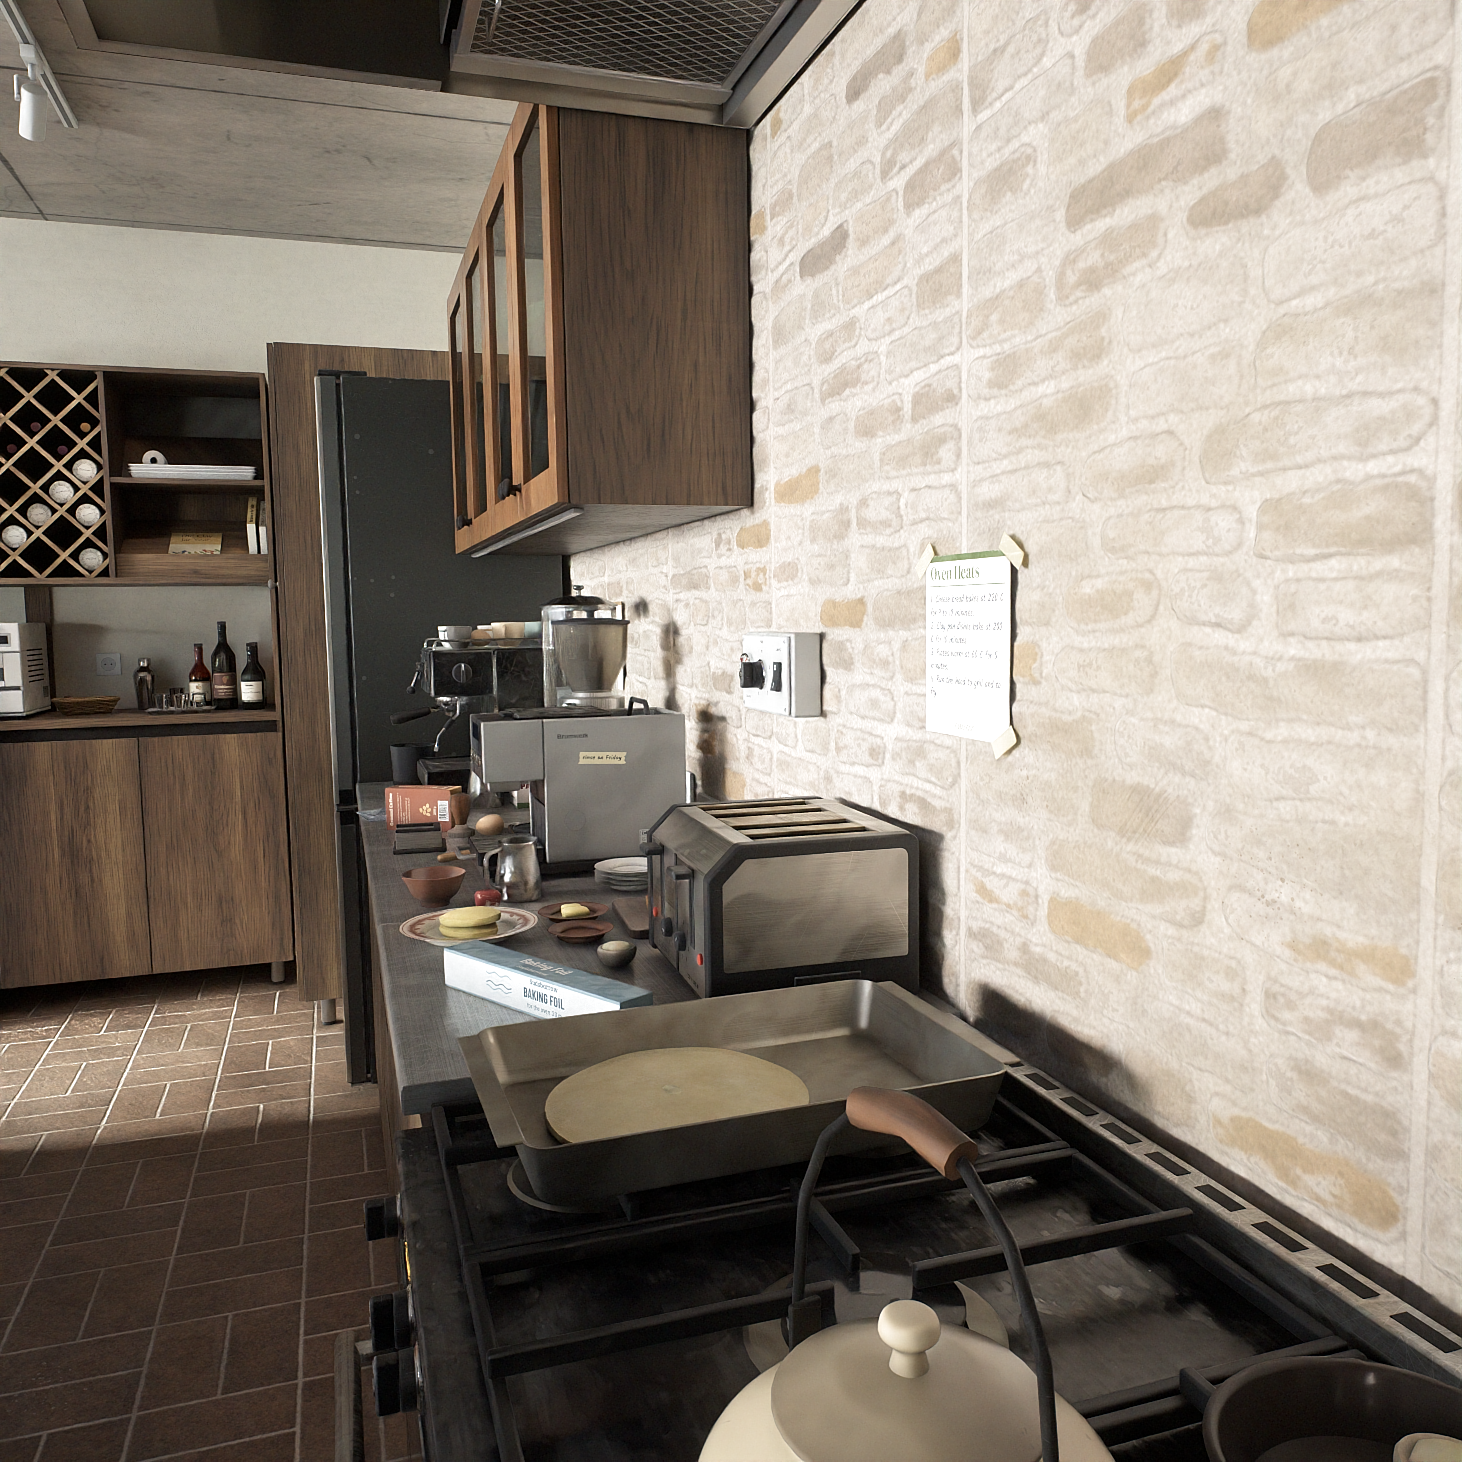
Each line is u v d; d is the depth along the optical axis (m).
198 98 3.345
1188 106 0.949
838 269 1.597
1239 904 0.926
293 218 4.359
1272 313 0.875
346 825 3.318
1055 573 1.151
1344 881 0.832
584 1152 0.900
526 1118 1.066
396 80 1.682
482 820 2.443
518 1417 0.735
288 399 3.758
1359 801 0.816
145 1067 3.640
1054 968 1.174
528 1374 0.777
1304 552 0.847
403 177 3.968
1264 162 0.876
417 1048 1.255
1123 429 1.043
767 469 1.881
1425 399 0.753
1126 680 1.046
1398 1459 0.586
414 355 3.866
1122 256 1.024
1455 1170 0.754
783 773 1.863
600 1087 1.075
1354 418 0.802
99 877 4.165
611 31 1.620
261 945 4.353
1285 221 0.859
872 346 1.509
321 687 3.861
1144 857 1.038
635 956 1.581
